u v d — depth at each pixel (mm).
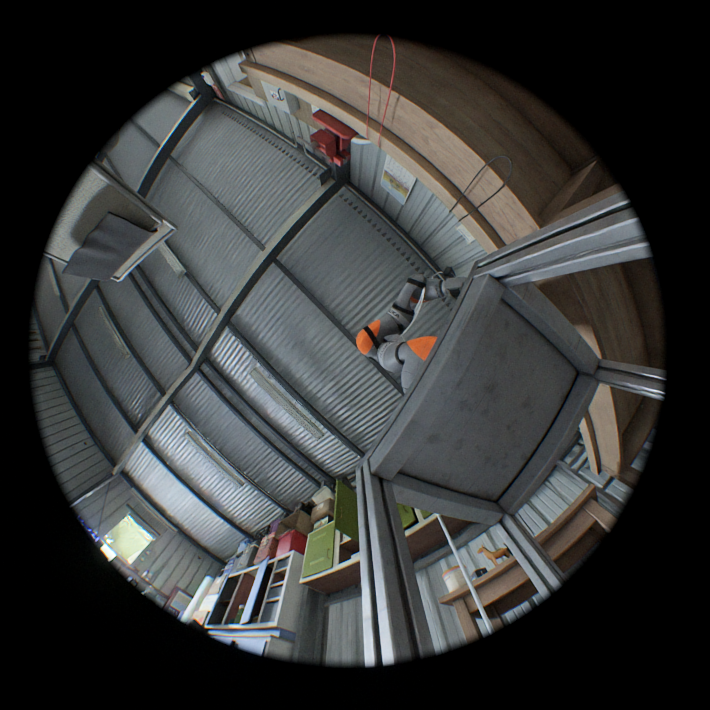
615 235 69
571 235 104
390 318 961
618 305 424
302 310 2290
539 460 282
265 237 2130
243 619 905
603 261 93
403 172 1161
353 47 312
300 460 2902
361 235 1986
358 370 2375
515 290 228
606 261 90
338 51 317
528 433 297
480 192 352
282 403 2297
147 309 2575
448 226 1326
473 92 338
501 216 359
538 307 231
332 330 2310
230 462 2668
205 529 2606
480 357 278
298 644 693
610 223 69
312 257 2117
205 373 2730
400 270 2019
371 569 138
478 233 428
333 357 2389
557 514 720
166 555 1948
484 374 282
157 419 2486
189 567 2067
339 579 1175
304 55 249
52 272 1987
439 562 1024
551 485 897
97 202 342
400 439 254
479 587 469
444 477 305
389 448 256
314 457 2861
